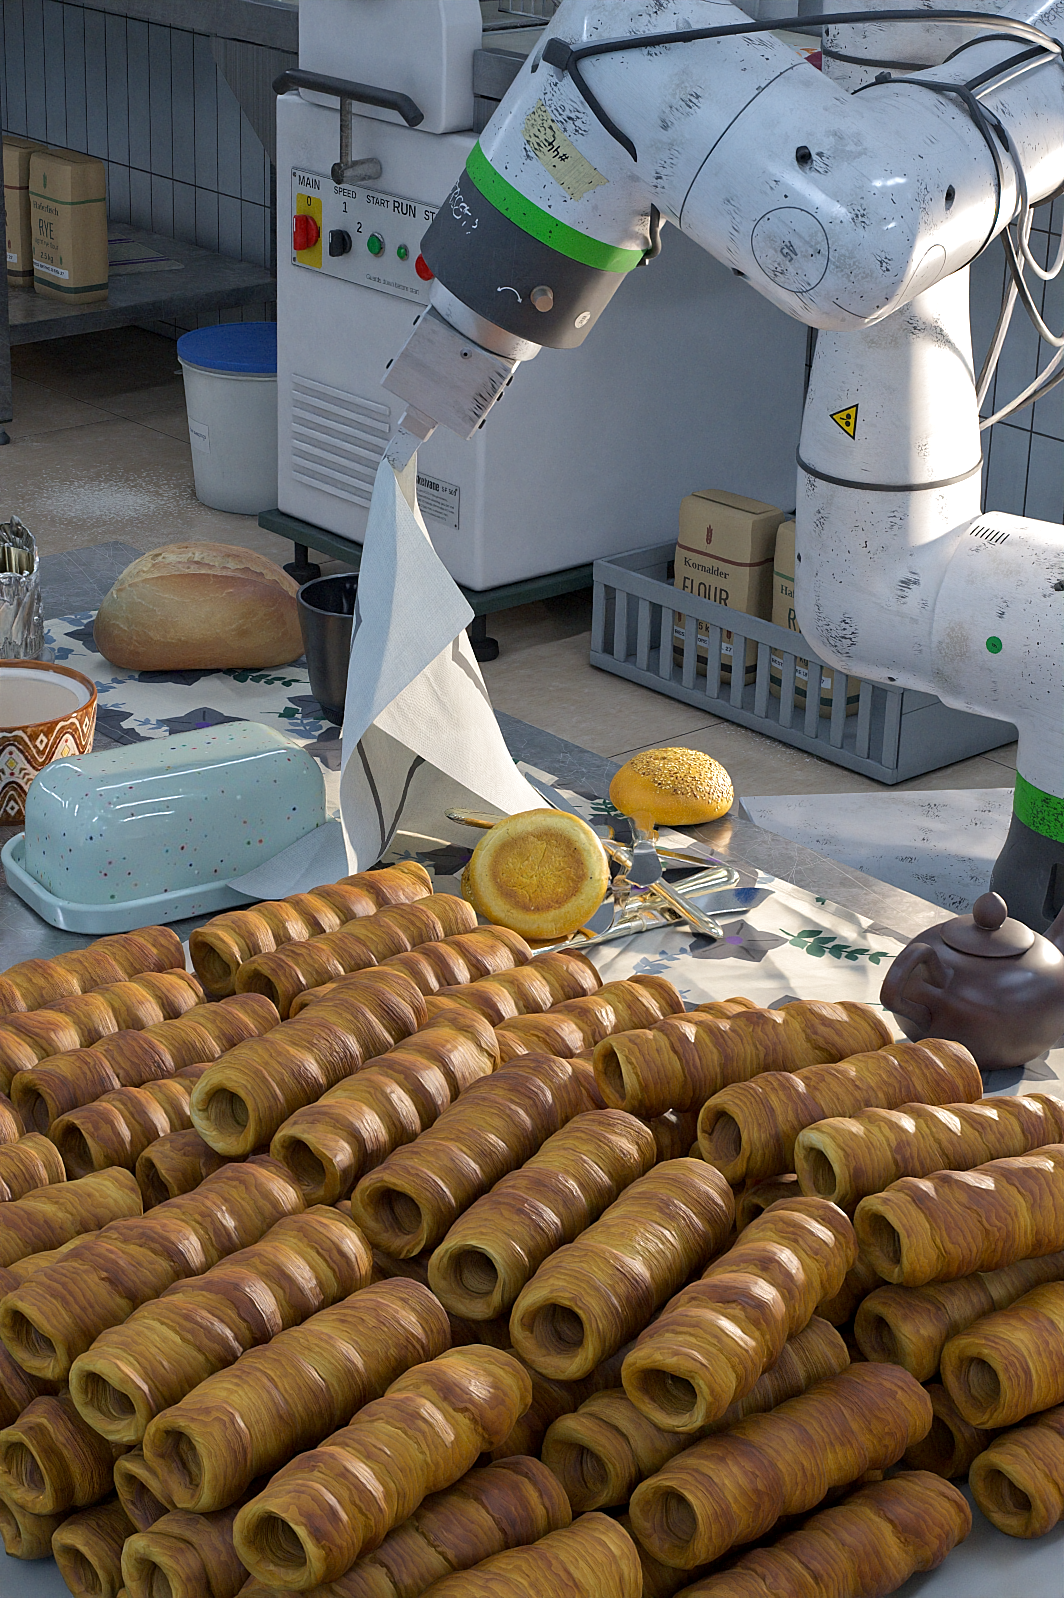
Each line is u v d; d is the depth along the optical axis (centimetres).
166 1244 117.3
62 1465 112.9
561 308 156.4
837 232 146.7
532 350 160.2
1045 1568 119.8
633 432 463.2
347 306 459.5
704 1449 112.8
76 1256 116.2
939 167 149.9
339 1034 134.1
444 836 184.0
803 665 438.0
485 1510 109.6
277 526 483.5
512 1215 119.6
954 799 224.3
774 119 147.7
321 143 454.9
